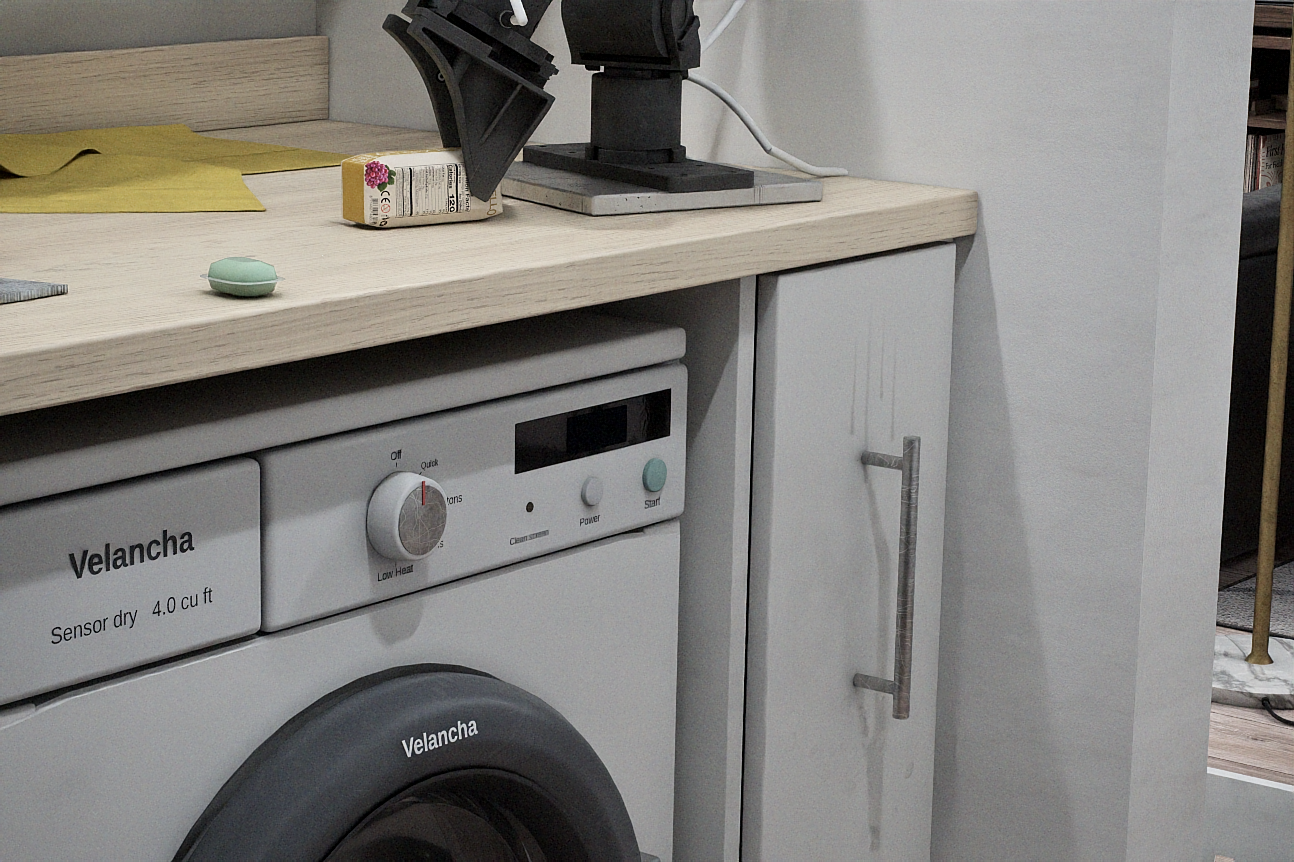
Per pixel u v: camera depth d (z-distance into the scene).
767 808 2.035
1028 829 2.191
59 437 1.581
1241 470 4.505
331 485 1.704
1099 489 2.112
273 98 2.457
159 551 1.604
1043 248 2.110
